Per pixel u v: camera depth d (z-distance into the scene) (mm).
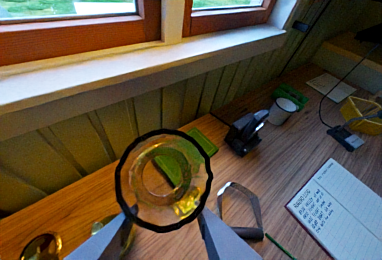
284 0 590
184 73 436
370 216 463
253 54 610
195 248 368
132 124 463
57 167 385
